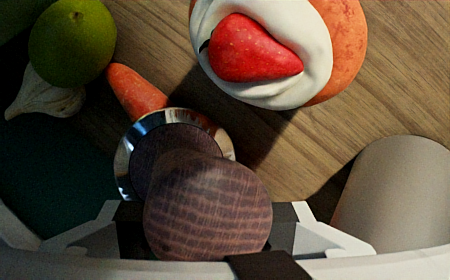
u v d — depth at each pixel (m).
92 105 0.330
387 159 0.188
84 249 0.091
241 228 0.099
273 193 0.288
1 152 0.330
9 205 0.309
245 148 0.271
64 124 0.377
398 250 0.141
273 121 0.242
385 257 0.078
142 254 0.113
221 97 0.250
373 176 0.184
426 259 0.074
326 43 0.124
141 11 0.234
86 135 0.369
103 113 0.329
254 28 0.127
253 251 0.103
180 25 0.227
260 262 0.075
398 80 0.182
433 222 0.152
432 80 0.172
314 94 0.140
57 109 0.287
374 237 0.151
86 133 0.367
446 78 0.166
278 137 0.249
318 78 0.133
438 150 0.185
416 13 0.155
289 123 0.237
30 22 0.242
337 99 0.209
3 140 0.336
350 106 0.207
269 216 0.104
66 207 0.336
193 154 0.116
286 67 0.130
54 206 0.331
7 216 0.290
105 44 0.224
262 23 0.125
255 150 0.267
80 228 0.102
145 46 0.252
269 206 0.104
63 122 0.378
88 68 0.226
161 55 0.251
